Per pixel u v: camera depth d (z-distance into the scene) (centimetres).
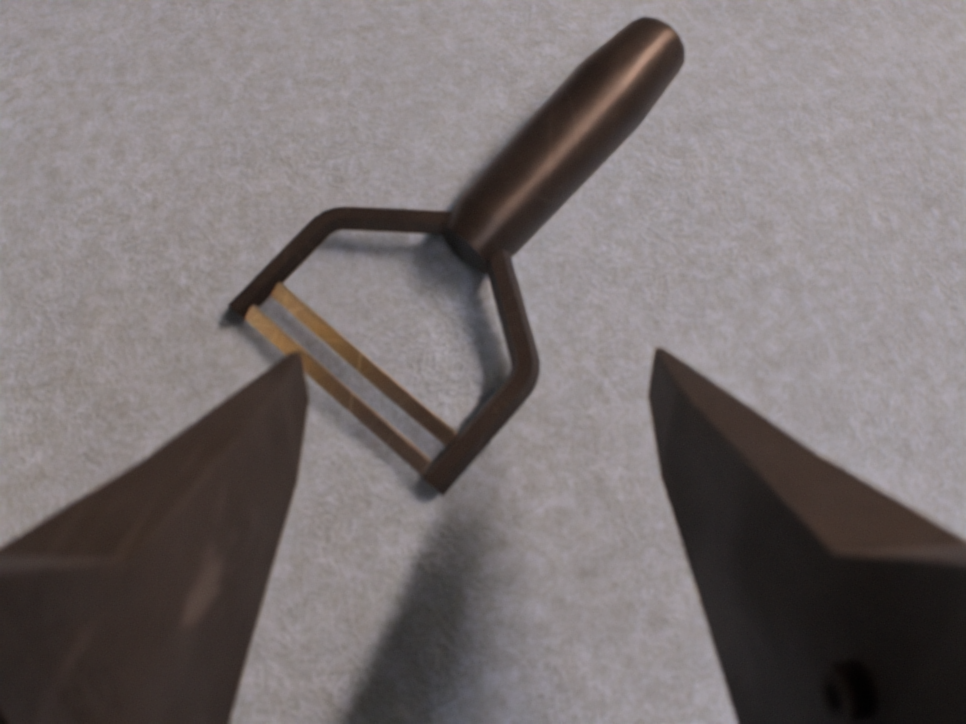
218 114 20.3
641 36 17.9
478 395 17.1
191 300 17.8
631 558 15.6
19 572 5.6
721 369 17.6
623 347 17.7
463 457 15.7
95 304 17.6
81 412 16.4
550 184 17.2
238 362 17.1
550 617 15.0
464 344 17.6
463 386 17.1
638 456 16.6
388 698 14.2
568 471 16.4
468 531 15.7
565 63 21.7
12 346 17.0
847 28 23.2
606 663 14.7
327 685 14.3
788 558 8.2
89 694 6.6
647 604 15.2
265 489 10.7
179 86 20.7
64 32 21.6
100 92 20.6
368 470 16.2
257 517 10.5
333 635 14.7
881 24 23.4
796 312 18.4
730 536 9.6
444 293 18.2
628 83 17.5
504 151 17.6
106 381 16.8
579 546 15.7
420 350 17.5
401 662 14.5
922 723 5.9
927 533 7.5
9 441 16.0
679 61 18.3
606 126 17.5
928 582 5.8
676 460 11.3
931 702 5.8
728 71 22.0
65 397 16.6
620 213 19.4
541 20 22.5
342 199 19.2
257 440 10.3
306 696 14.2
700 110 21.2
